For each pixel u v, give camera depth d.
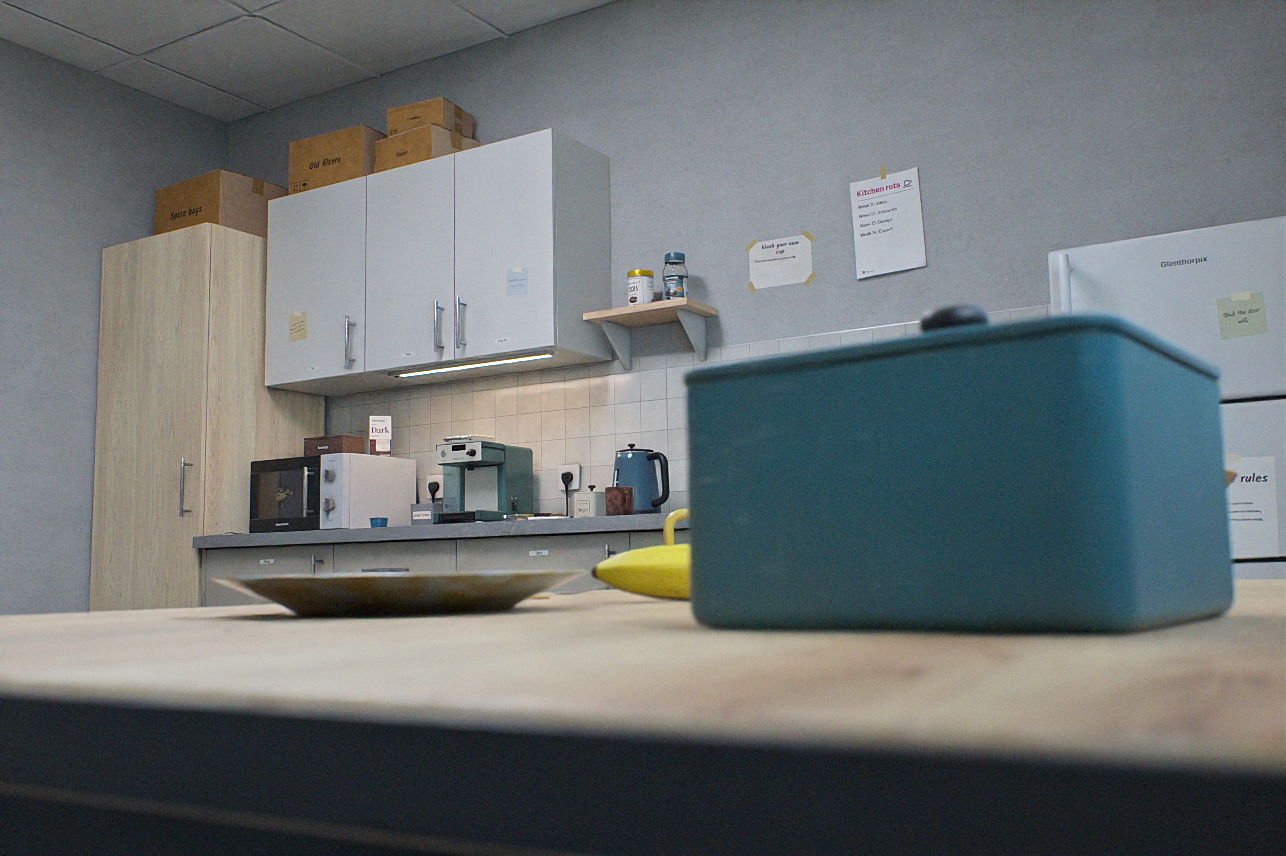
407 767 0.197
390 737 0.200
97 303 4.492
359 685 0.224
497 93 4.322
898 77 3.518
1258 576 2.346
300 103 4.868
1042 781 0.145
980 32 3.401
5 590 4.104
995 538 0.342
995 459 0.344
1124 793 0.140
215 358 4.182
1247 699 0.172
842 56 3.619
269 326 4.348
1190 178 3.073
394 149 4.192
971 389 0.350
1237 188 3.013
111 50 4.364
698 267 3.813
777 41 3.741
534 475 4.064
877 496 0.365
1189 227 3.063
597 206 3.946
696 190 3.844
